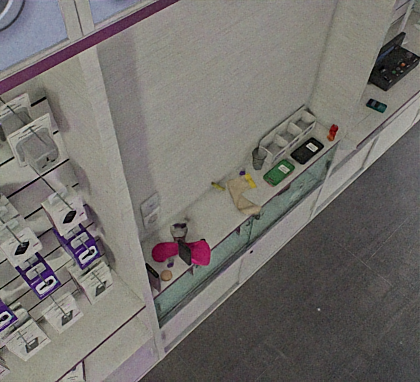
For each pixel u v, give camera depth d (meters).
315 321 2.649
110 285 1.619
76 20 0.721
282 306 2.696
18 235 1.057
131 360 2.077
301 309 2.688
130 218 1.239
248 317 2.655
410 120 3.263
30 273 1.242
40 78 1.008
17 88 0.991
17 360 1.615
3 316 1.225
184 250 1.747
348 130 2.269
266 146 2.174
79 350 1.639
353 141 2.228
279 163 2.126
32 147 0.930
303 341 2.582
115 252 1.564
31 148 0.929
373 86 2.453
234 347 2.556
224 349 2.548
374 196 3.158
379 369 2.504
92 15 0.746
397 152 3.387
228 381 2.453
